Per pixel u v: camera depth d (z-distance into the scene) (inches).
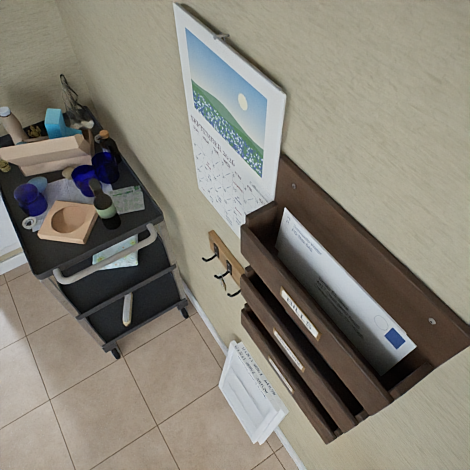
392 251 17.65
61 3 53.65
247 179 26.32
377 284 19.08
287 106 19.26
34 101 65.23
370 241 18.04
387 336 20.07
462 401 18.51
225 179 29.95
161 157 46.54
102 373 74.89
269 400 53.51
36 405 71.76
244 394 62.70
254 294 28.94
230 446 67.44
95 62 52.86
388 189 15.97
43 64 61.90
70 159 58.40
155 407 71.25
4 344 78.47
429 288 16.72
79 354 77.08
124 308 73.56
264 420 58.10
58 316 81.74
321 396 26.68
